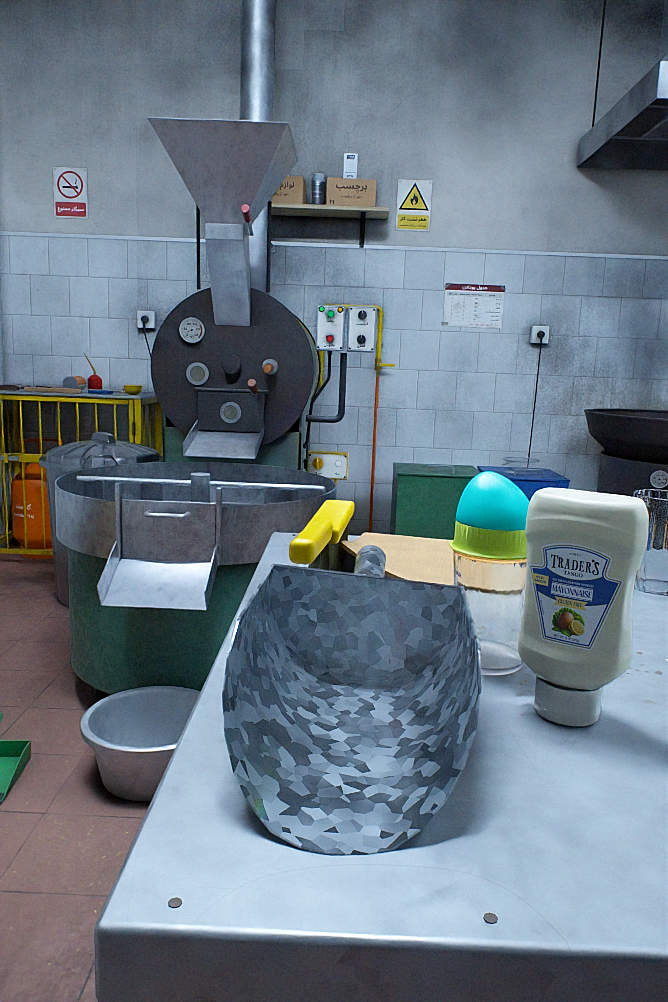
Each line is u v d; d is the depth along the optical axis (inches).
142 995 11.75
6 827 63.85
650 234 145.34
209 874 12.81
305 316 149.55
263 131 92.24
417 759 16.20
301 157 144.04
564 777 16.31
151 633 77.85
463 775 16.23
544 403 151.77
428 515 137.11
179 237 147.23
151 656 78.33
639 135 140.38
